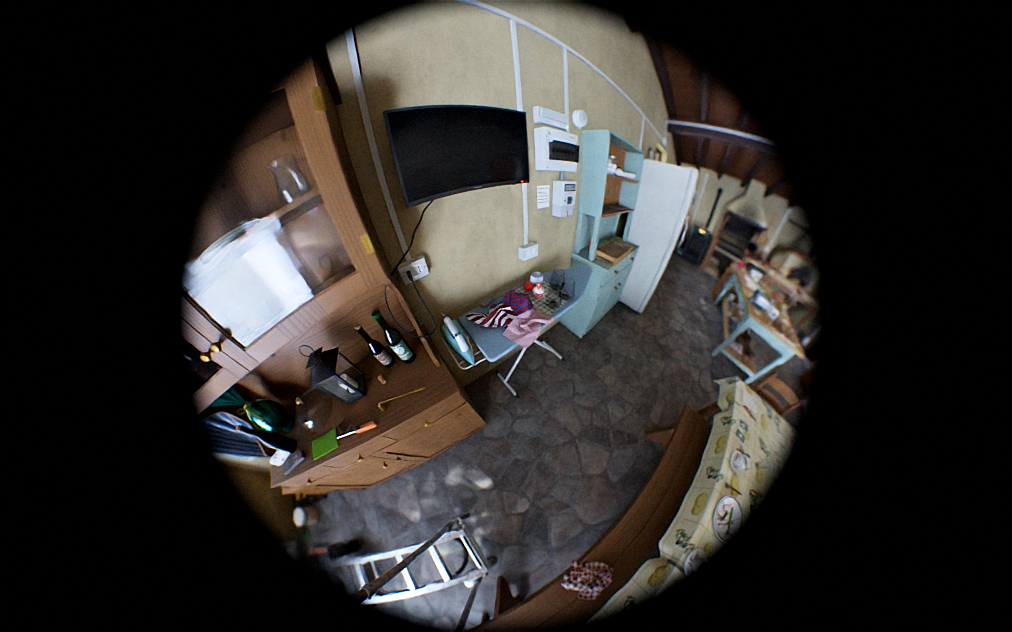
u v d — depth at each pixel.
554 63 0.365
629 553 0.270
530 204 0.889
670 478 0.476
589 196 0.991
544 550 0.536
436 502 0.815
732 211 1.505
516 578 0.397
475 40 0.211
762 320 0.659
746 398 0.397
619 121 0.792
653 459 0.832
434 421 0.693
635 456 0.898
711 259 2.530
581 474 0.909
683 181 0.823
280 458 0.289
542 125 0.603
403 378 0.678
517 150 0.548
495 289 1.111
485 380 1.584
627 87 0.582
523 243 1.031
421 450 0.838
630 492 0.711
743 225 1.562
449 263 0.821
